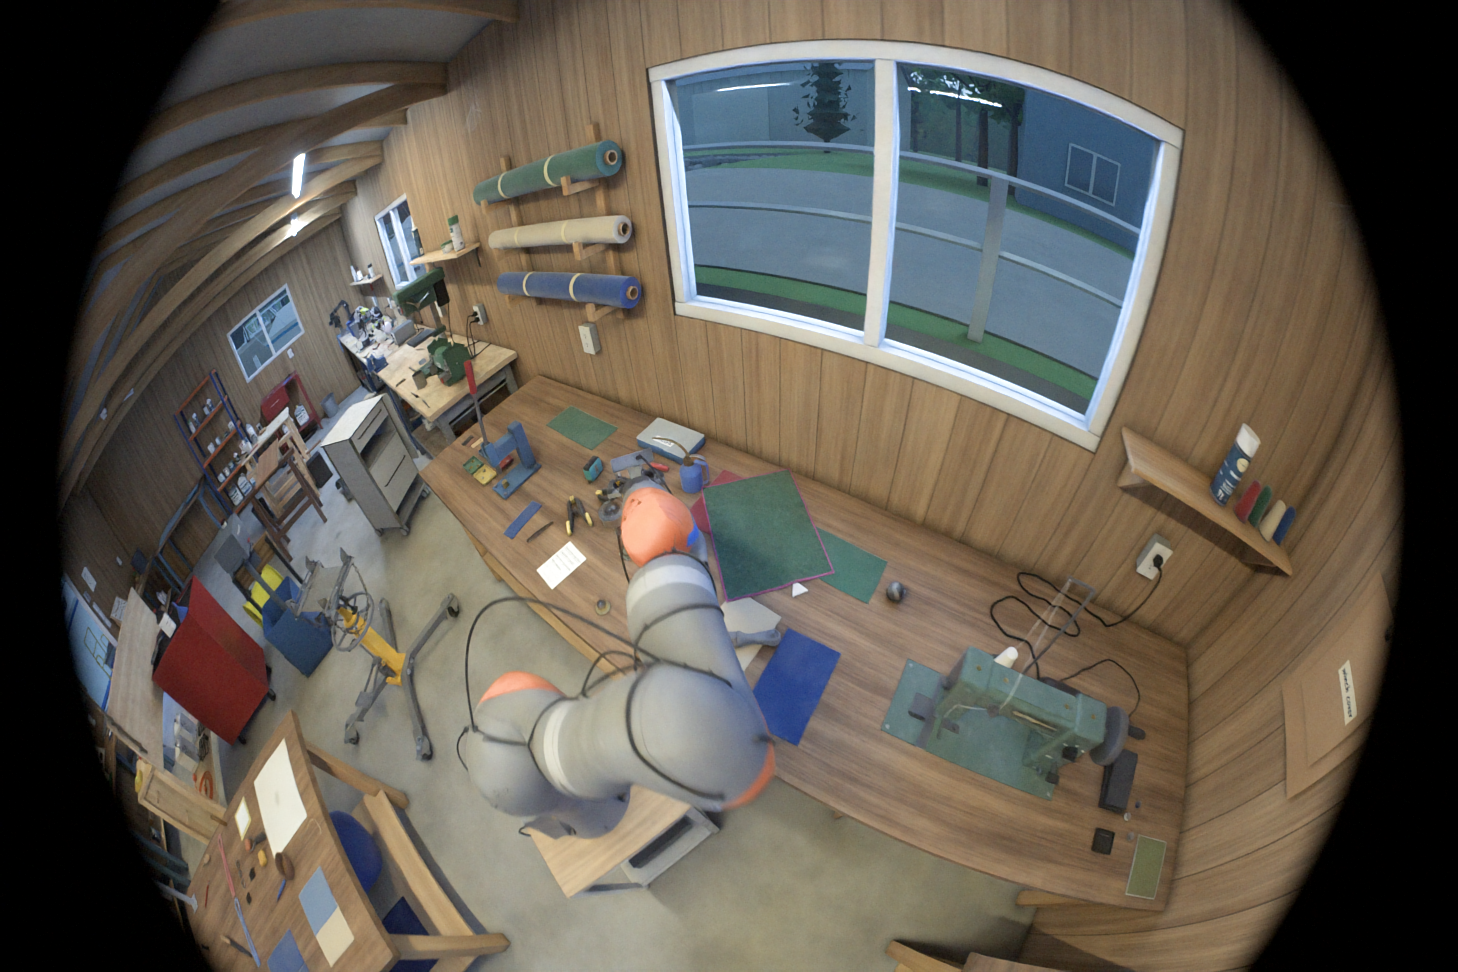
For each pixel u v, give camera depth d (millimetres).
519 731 550
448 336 2639
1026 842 616
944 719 873
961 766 791
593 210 1304
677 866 1266
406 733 1566
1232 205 255
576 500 1453
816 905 1122
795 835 1330
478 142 1355
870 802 775
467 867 1164
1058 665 902
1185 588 741
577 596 1211
